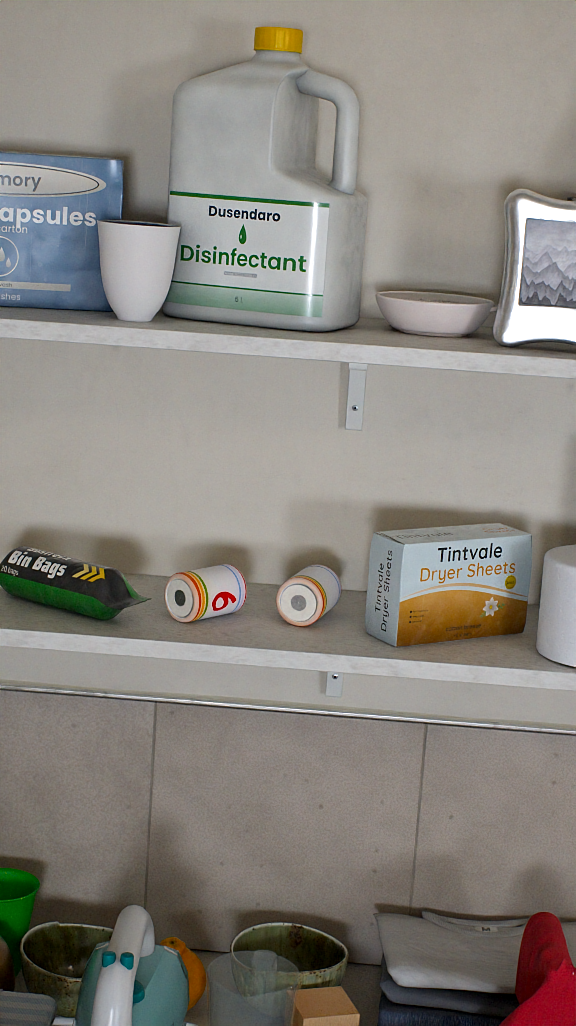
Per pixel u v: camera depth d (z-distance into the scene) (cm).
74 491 192.7
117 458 191.7
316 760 196.6
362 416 187.6
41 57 183.2
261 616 180.4
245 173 167.8
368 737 195.7
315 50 181.6
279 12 181.0
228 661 169.5
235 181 168.3
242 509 192.1
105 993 152.4
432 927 193.6
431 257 185.4
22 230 172.2
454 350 162.6
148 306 167.6
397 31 180.8
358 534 192.0
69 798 199.1
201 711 196.1
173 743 197.1
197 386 189.6
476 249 185.0
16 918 189.7
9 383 190.6
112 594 173.0
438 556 172.5
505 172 183.2
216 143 168.3
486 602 177.0
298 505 191.7
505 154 182.8
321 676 195.6
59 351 189.5
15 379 190.4
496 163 183.1
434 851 198.1
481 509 190.7
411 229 184.9
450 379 188.0
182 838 199.4
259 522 192.3
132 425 190.8
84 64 183.1
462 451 189.5
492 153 182.9
